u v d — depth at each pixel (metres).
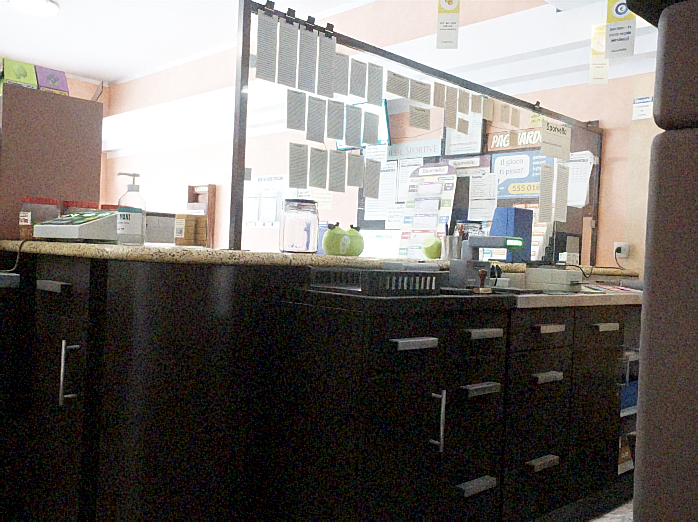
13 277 2.002
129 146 7.562
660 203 0.247
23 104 2.262
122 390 1.657
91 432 1.778
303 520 1.839
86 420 1.770
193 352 1.646
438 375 1.891
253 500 2.000
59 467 1.857
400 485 1.794
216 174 6.489
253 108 5.685
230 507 1.715
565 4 3.593
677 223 0.243
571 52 3.773
